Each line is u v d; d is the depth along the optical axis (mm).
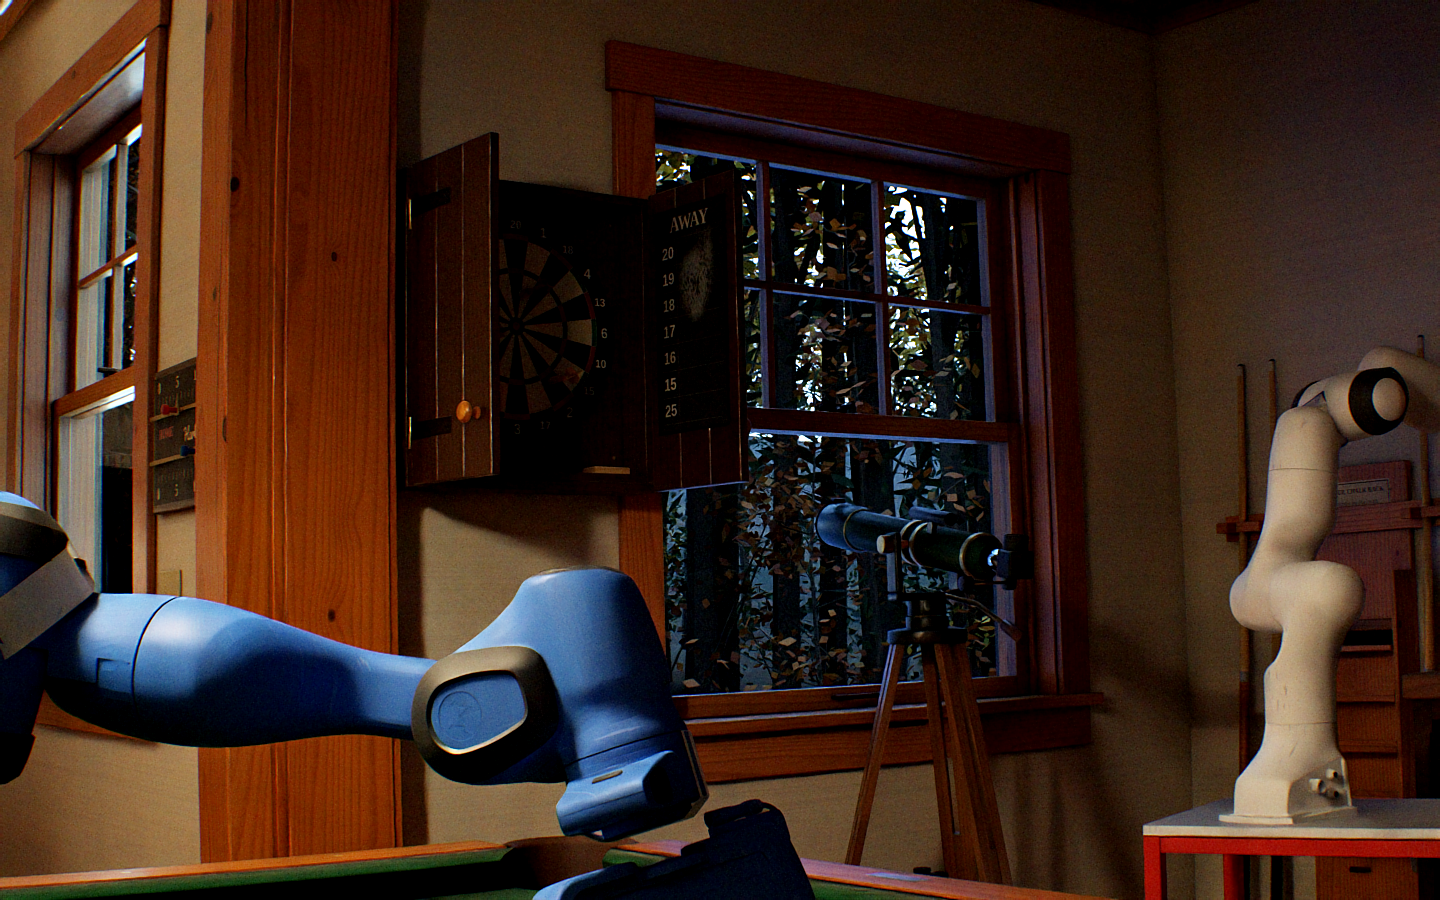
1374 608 3887
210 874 1792
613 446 3331
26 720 1238
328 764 2807
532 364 3227
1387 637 3811
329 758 2810
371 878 1865
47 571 1247
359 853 1947
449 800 3083
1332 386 2791
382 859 1914
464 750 1179
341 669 1321
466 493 3170
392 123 3006
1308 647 2660
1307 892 4004
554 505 3279
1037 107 4198
